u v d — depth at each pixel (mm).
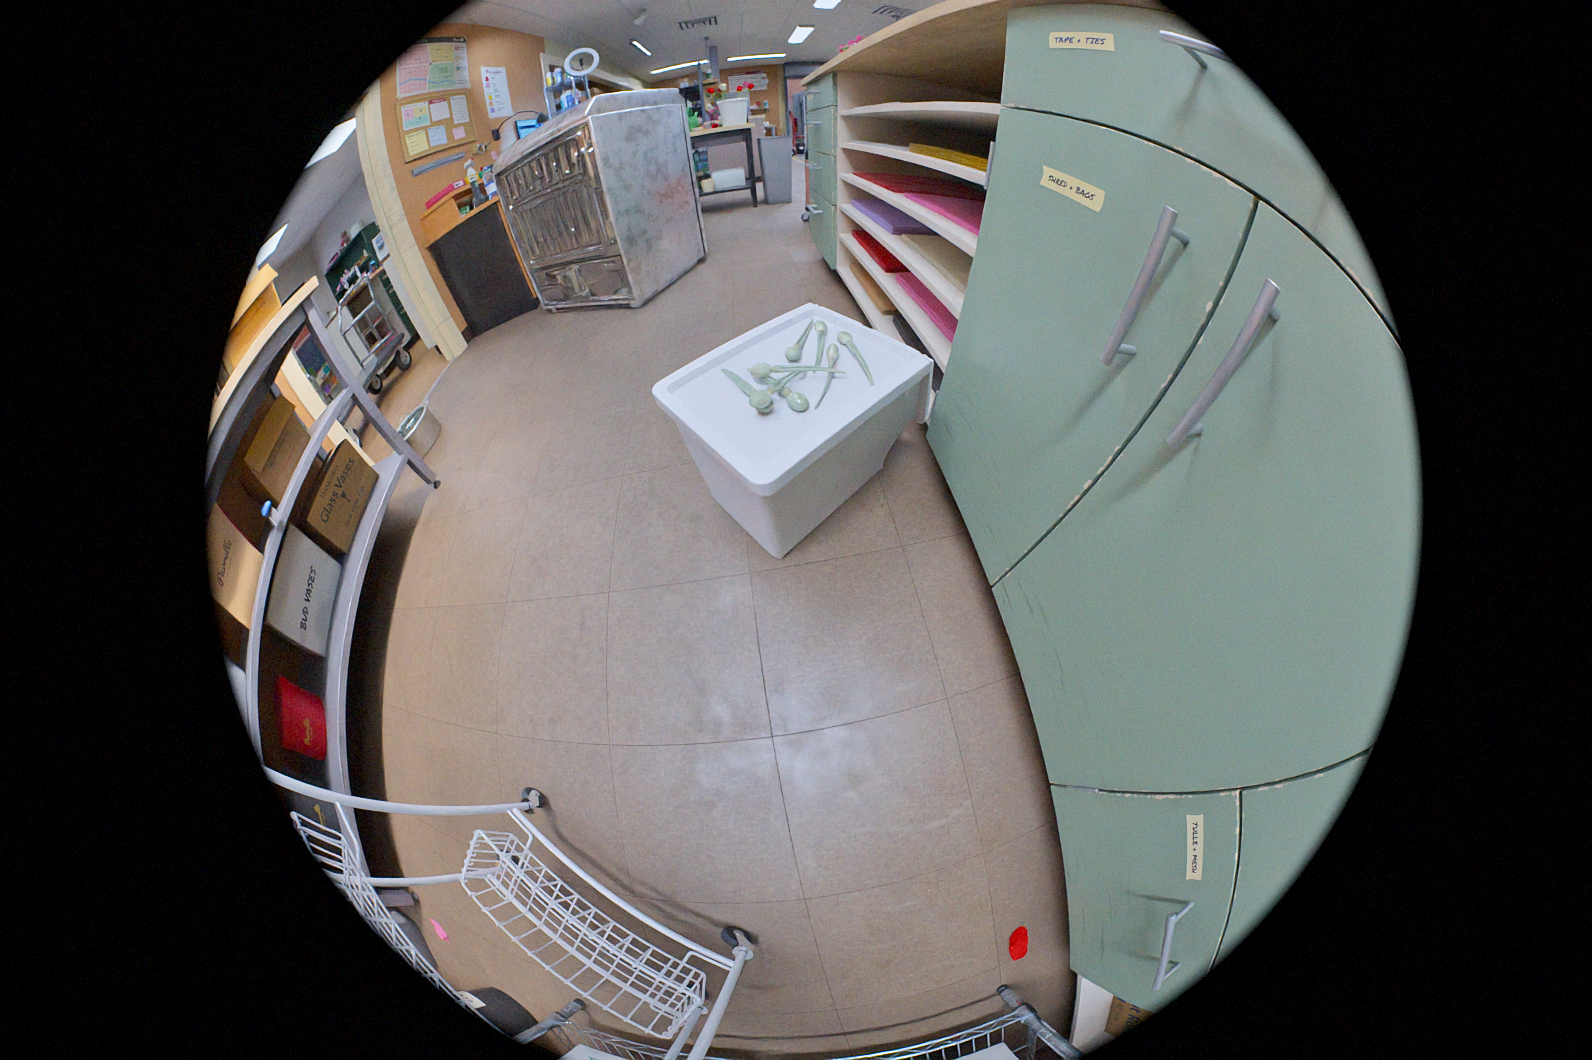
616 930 282
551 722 511
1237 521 146
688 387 556
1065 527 369
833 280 1401
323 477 382
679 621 637
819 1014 192
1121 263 201
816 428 474
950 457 653
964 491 619
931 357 841
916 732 524
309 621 258
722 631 628
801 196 2627
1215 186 70
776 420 506
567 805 424
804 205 2363
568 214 968
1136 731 238
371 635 528
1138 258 180
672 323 1237
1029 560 450
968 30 185
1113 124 119
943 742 511
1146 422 230
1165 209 112
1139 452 245
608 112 653
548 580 676
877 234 792
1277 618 101
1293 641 82
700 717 543
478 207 904
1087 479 322
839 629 629
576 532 743
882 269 907
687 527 748
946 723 528
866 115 676
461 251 1052
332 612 363
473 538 733
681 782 477
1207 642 170
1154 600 238
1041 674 427
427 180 647
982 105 266
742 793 472
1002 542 516
